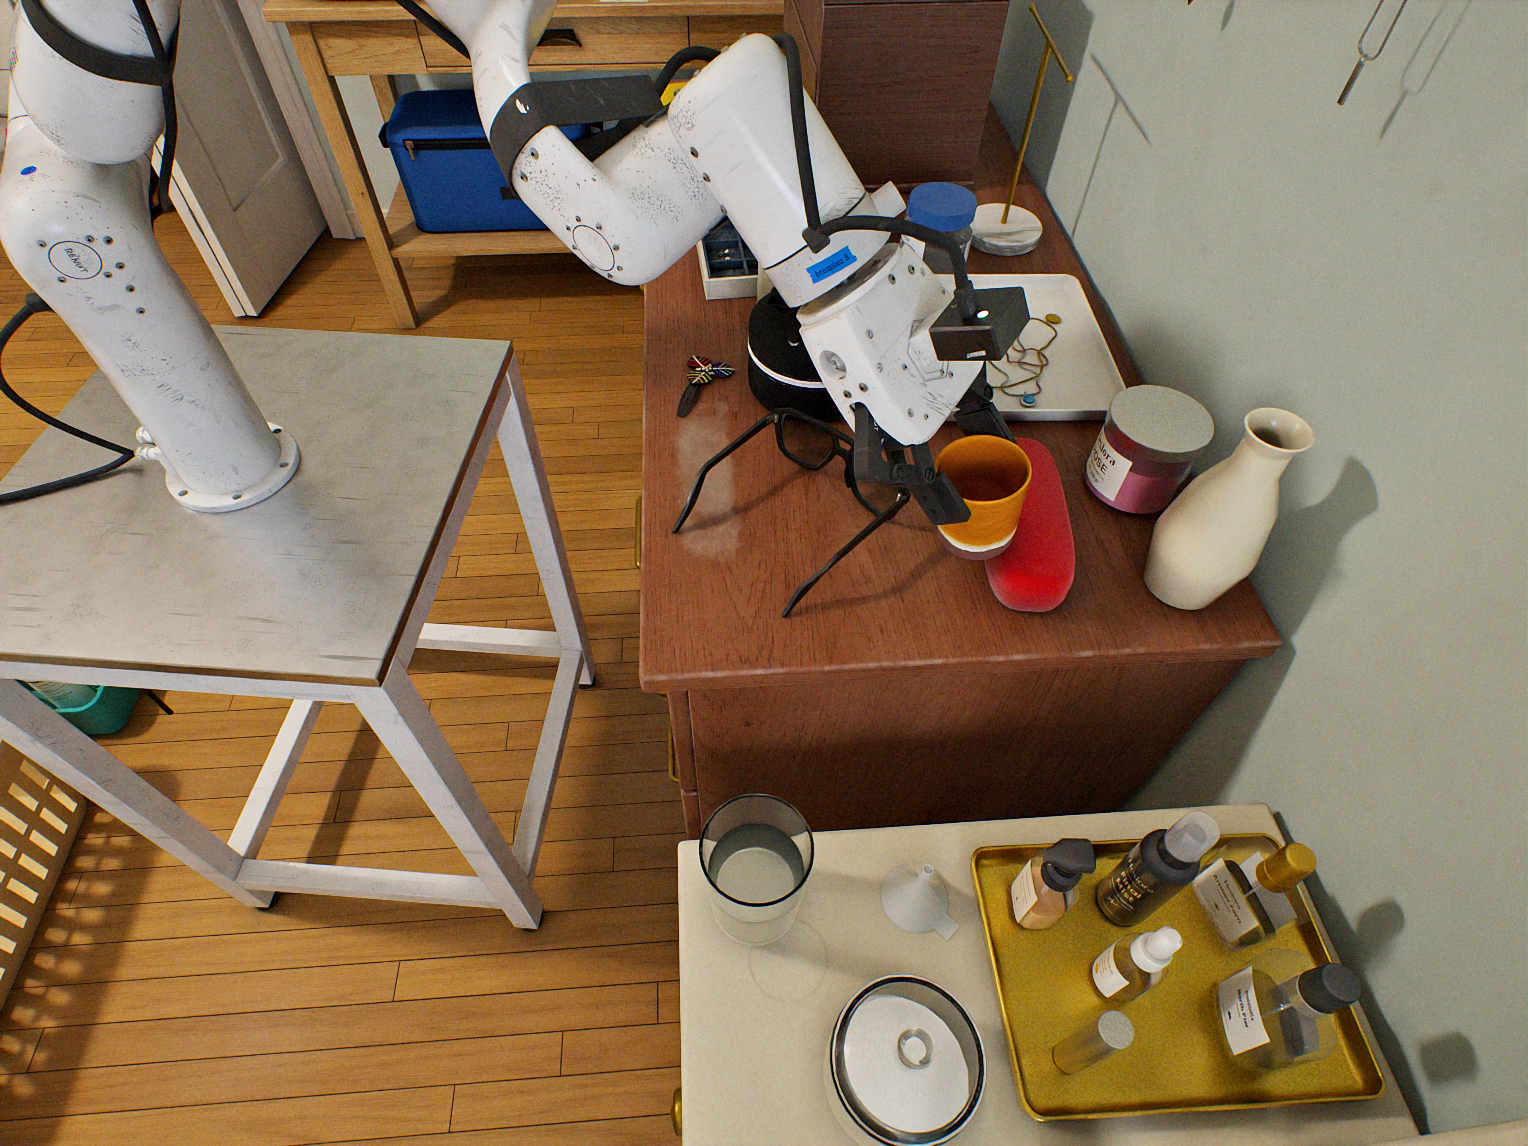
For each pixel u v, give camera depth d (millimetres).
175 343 730
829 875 626
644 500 718
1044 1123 532
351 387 964
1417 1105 552
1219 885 582
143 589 787
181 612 771
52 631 757
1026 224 963
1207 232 730
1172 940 499
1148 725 761
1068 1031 561
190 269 2418
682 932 601
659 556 680
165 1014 1250
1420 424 523
